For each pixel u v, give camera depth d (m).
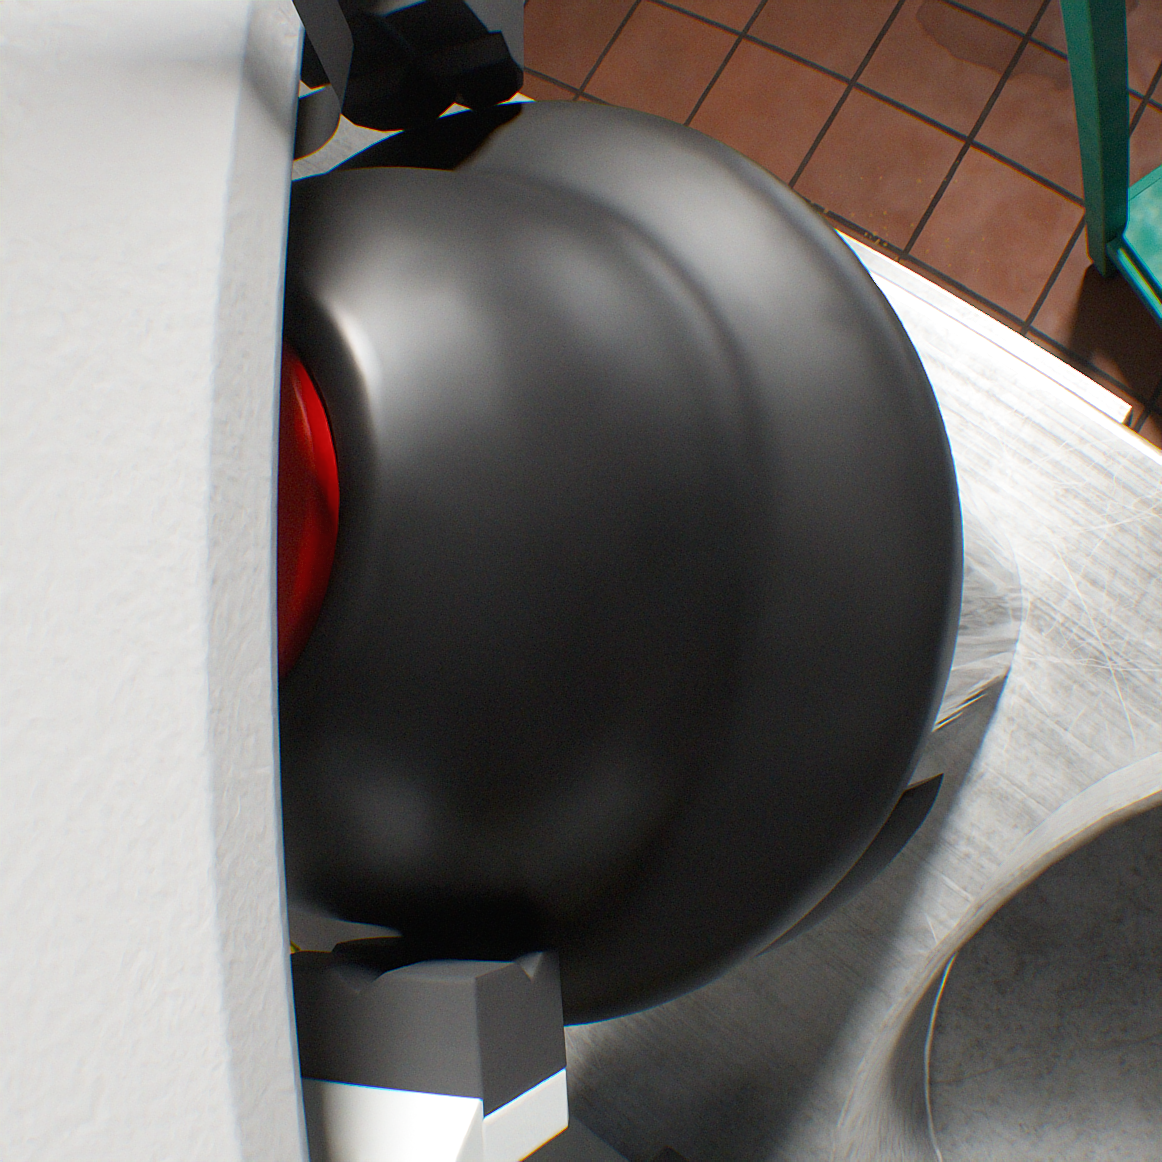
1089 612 0.253
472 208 0.073
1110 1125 0.236
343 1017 0.073
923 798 0.104
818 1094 0.273
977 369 0.267
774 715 0.081
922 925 0.266
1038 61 1.099
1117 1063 0.237
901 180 1.166
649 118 0.094
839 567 0.081
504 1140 0.070
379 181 0.075
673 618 0.072
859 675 0.081
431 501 0.063
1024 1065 0.248
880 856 0.105
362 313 0.065
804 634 0.080
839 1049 0.272
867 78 1.184
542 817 0.072
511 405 0.066
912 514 0.082
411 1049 0.071
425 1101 0.069
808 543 0.080
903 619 0.082
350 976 0.074
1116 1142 0.235
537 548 0.065
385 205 0.071
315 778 0.066
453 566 0.064
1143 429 1.050
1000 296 1.118
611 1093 0.298
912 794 0.102
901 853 0.269
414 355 0.065
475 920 0.084
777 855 0.084
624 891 0.084
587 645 0.068
